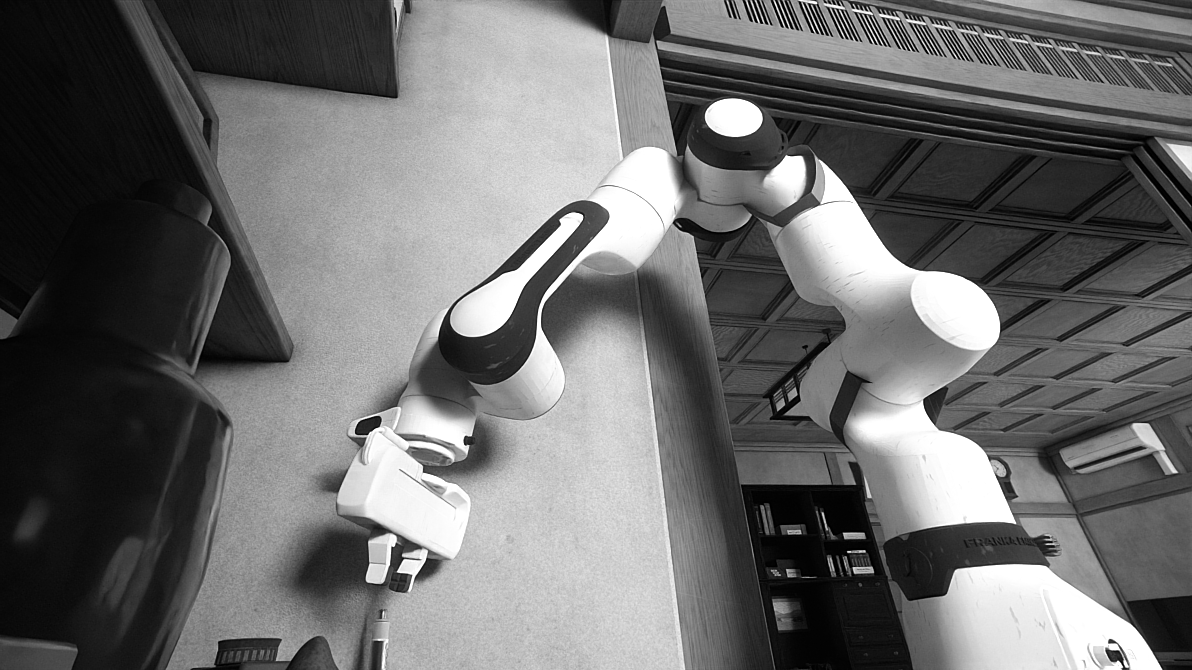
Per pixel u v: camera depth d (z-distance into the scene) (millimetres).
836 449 6491
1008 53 1918
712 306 3980
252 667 525
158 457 239
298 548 698
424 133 1101
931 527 522
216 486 270
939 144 2812
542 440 833
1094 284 3990
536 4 1406
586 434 852
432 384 648
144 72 430
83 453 219
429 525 618
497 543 748
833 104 1582
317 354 830
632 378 916
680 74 1479
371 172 1025
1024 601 468
